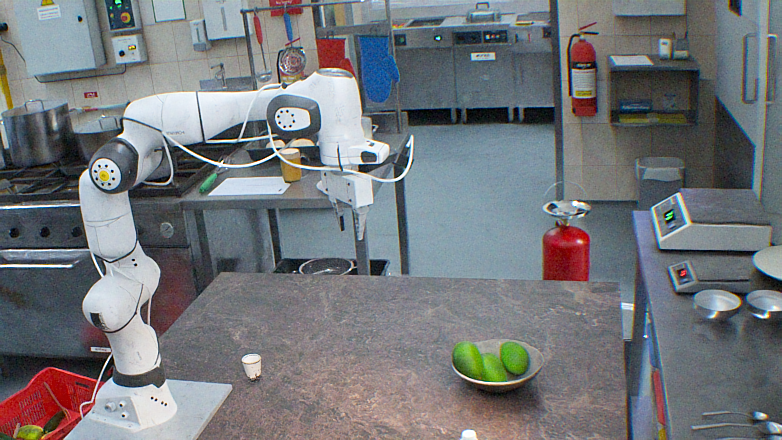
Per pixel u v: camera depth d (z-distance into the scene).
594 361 2.019
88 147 3.827
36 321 3.790
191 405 2.126
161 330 3.558
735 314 1.800
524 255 4.475
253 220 3.974
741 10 3.387
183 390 2.201
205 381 2.259
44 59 5.797
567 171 4.949
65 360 4.194
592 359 2.030
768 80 3.219
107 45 5.758
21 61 6.068
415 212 5.334
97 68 5.865
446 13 7.355
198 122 1.687
